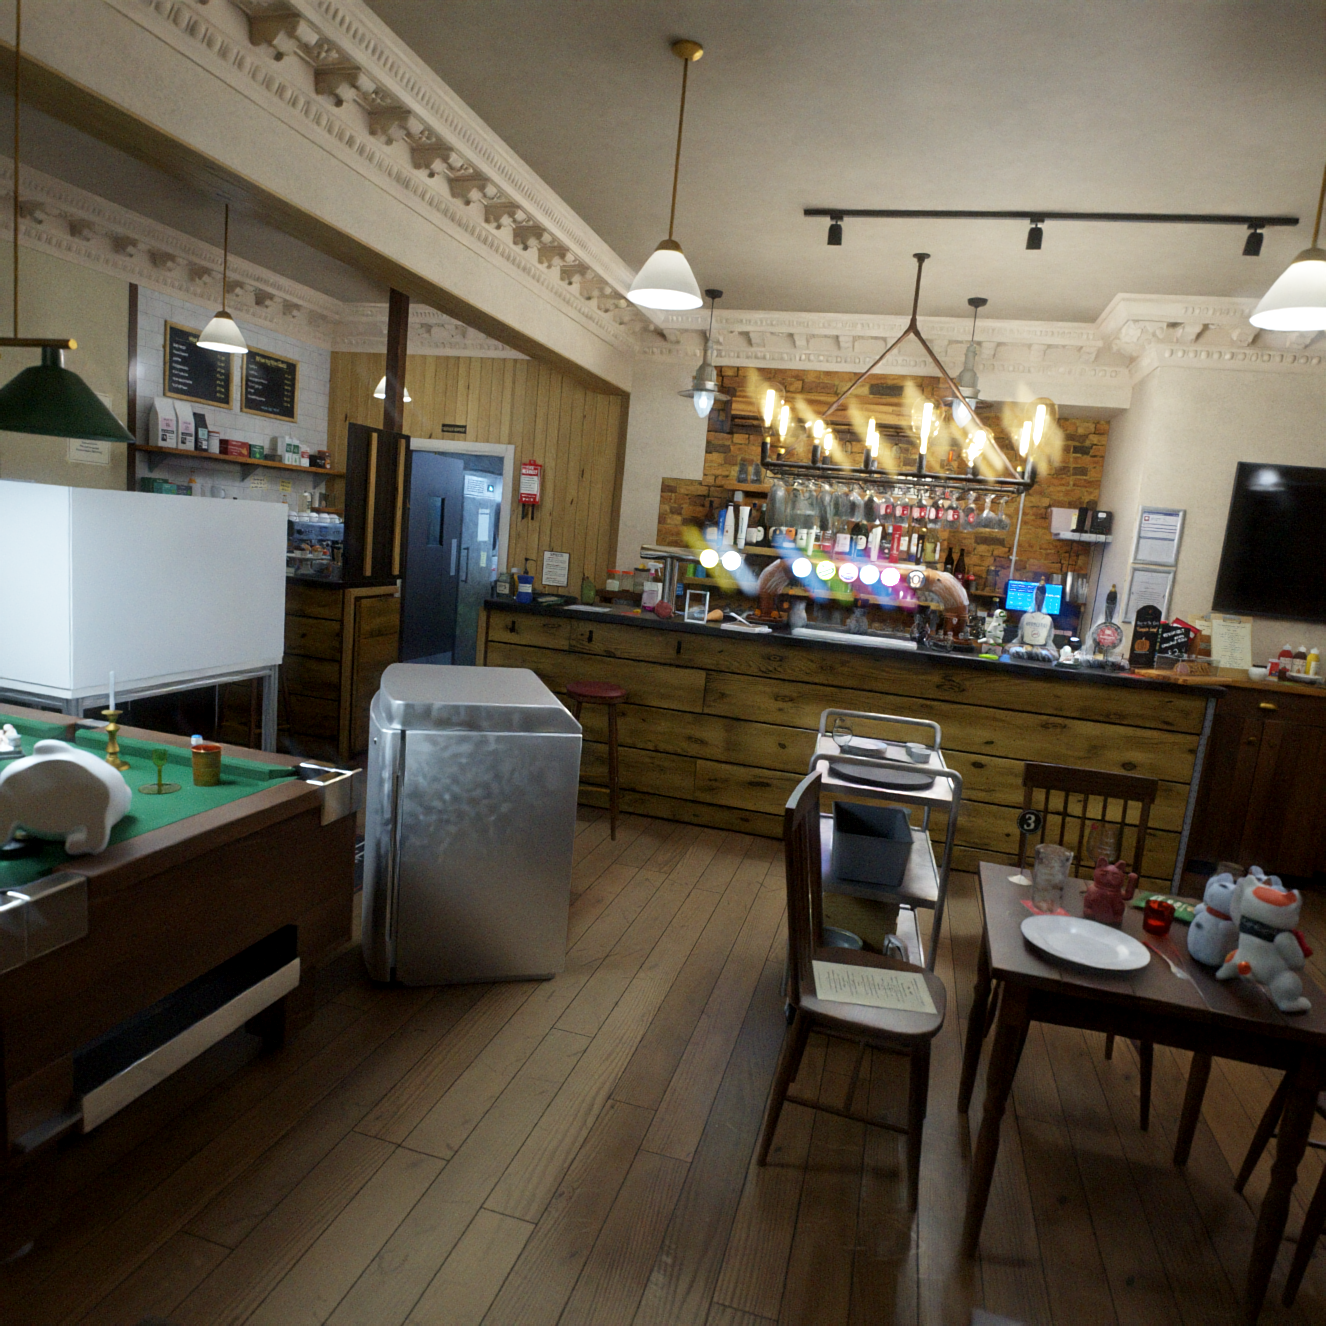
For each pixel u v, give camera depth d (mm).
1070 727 4371
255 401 6514
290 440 6721
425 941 2953
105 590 2997
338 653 5388
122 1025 2010
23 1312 1669
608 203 4200
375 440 5306
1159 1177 2374
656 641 4862
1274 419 4945
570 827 3031
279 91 2786
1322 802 4646
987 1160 1990
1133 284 4610
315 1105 2356
